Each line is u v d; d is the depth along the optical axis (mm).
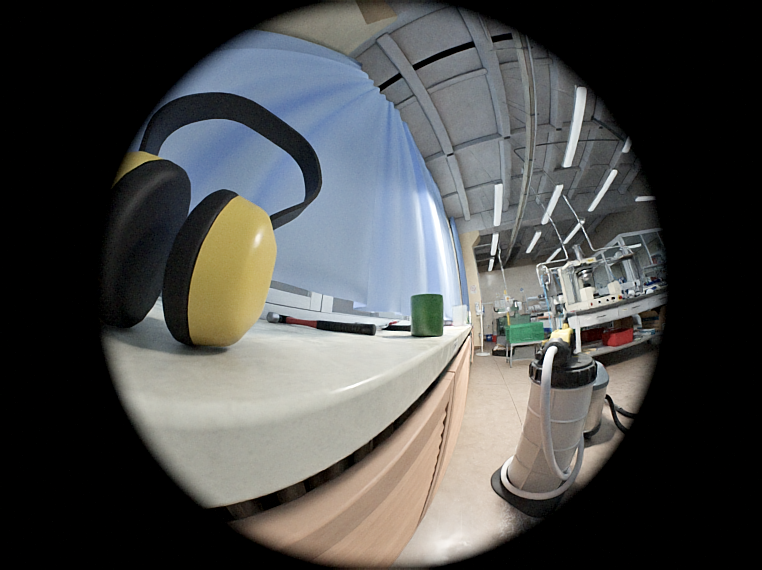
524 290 4168
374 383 57
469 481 208
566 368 178
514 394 817
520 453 169
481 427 565
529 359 1573
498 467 219
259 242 51
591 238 2628
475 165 2614
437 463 148
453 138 2087
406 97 1382
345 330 293
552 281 1148
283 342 106
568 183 1640
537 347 2091
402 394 73
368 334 288
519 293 4288
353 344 154
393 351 124
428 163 2704
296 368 55
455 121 1685
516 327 1624
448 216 4785
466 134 1901
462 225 4611
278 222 83
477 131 1745
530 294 3968
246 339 81
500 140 1615
